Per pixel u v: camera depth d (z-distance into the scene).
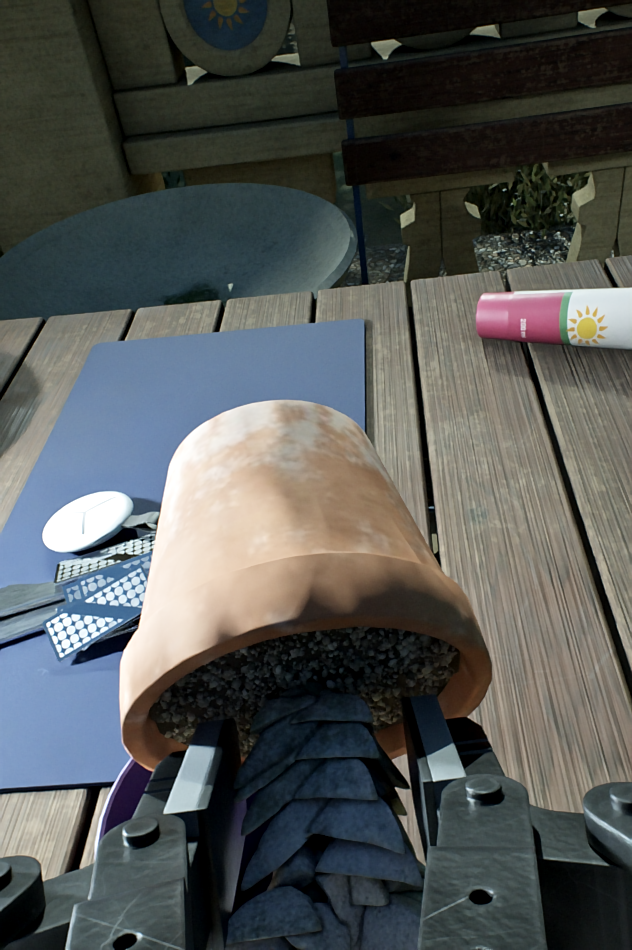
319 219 0.985
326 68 1.072
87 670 0.380
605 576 0.388
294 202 1.023
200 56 1.077
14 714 0.366
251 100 1.097
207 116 1.112
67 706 0.366
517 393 0.509
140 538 0.430
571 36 0.951
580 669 0.350
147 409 0.543
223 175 1.179
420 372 0.544
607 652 0.355
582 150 1.013
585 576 0.389
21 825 0.329
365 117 1.086
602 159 1.156
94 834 0.322
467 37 1.091
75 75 1.035
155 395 0.555
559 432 0.475
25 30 1.006
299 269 0.962
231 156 1.122
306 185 1.185
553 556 0.401
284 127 1.097
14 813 0.333
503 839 0.104
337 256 0.896
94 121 1.069
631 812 0.107
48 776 0.340
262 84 1.085
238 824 0.150
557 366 0.526
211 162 1.128
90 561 0.420
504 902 0.084
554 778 0.315
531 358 0.543
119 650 0.386
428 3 0.939
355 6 0.943
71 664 0.384
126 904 0.092
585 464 0.450
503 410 0.498
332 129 1.096
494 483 0.448
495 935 0.080
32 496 0.486
